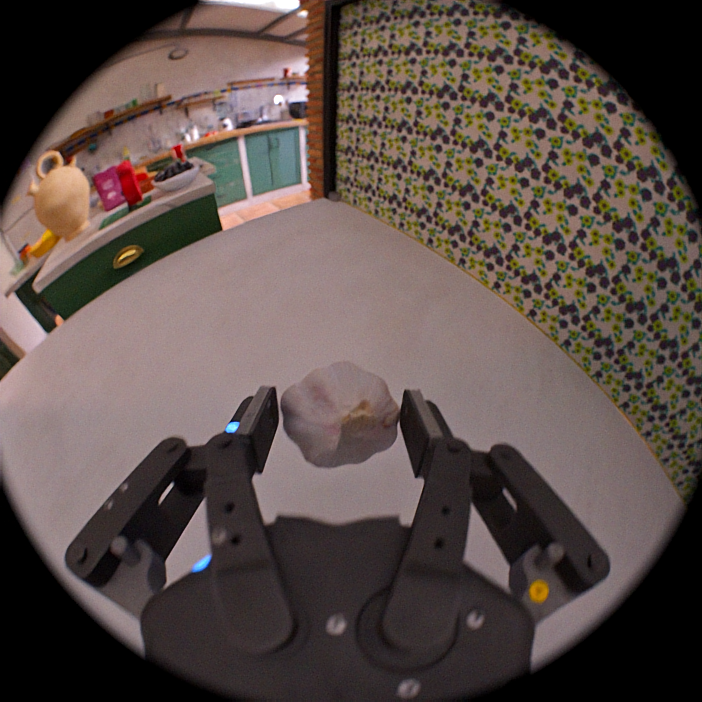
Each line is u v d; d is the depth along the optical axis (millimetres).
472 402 331
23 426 218
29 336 1003
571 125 184
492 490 70
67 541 139
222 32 1016
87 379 313
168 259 534
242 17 837
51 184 269
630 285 232
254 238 577
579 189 237
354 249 548
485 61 203
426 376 356
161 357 355
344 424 82
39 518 135
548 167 259
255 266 503
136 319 406
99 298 449
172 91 1314
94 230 441
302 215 658
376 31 269
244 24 979
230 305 430
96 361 338
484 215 410
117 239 460
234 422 91
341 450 102
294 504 247
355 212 678
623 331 269
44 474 186
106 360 342
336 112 518
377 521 53
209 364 353
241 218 2306
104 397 298
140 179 662
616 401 314
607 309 285
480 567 196
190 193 523
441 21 181
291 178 2577
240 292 452
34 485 164
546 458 274
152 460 59
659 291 187
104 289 508
